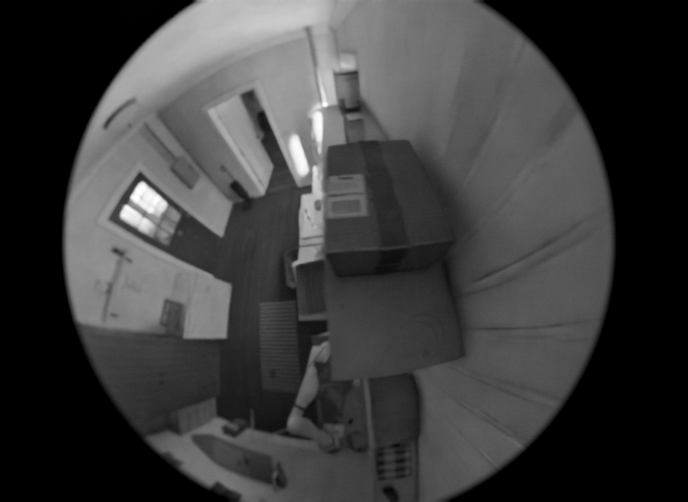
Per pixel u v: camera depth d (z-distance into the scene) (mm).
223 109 1856
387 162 294
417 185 257
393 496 220
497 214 155
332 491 522
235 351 1932
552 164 68
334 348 271
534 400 64
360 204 250
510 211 133
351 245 222
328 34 1059
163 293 1519
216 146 2135
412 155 297
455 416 206
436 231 213
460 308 255
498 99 99
